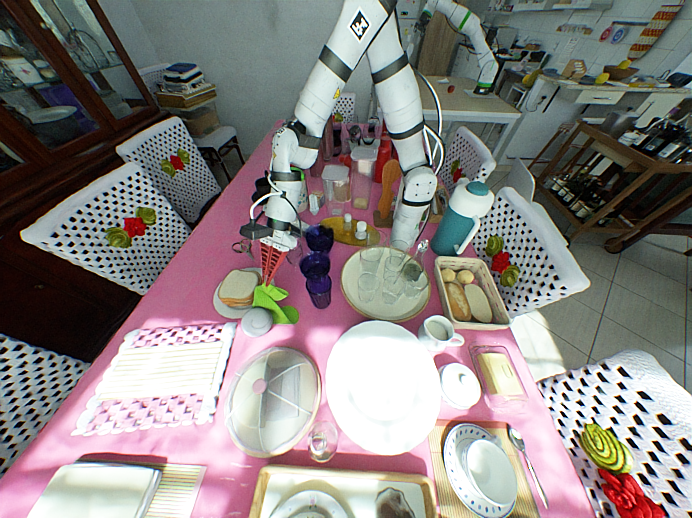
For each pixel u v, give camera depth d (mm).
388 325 559
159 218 983
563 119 2364
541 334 1406
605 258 1858
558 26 3231
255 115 2482
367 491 416
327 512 387
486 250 866
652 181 1680
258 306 619
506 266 756
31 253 994
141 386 511
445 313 649
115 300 1362
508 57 3554
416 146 586
